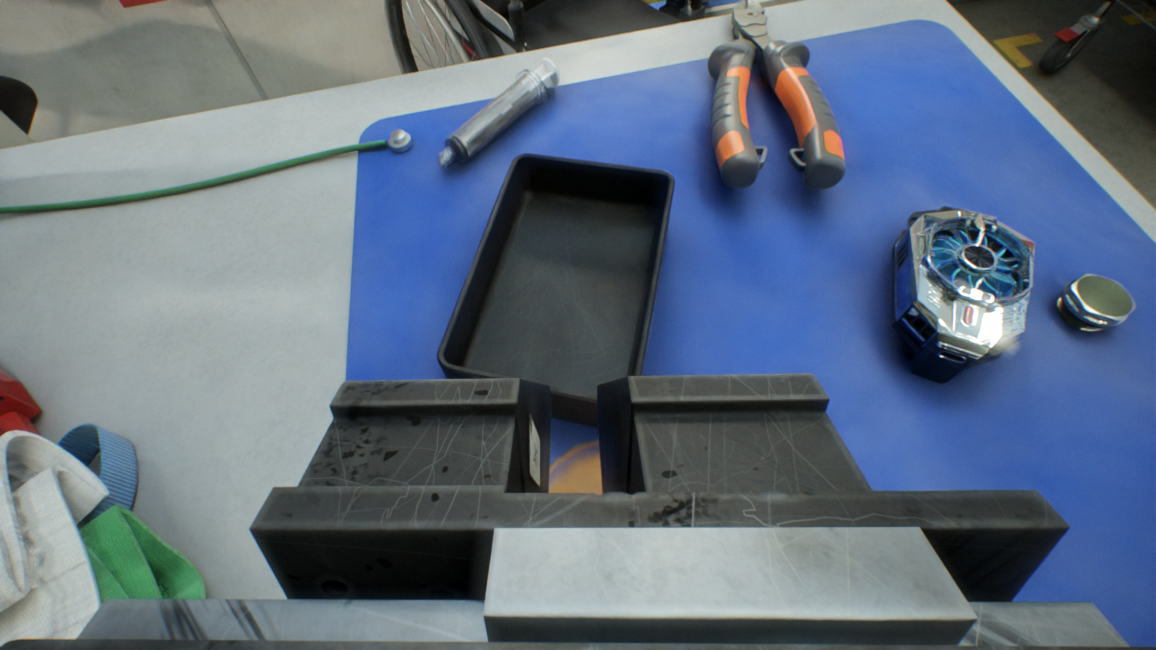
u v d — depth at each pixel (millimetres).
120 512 198
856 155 299
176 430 250
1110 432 212
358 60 1671
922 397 226
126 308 290
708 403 64
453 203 307
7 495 180
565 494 51
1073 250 256
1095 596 185
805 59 322
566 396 207
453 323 228
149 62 1573
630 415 66
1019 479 206
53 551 179
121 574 188
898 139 302
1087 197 271
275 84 1690
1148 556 189
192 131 365
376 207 310
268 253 302
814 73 337
